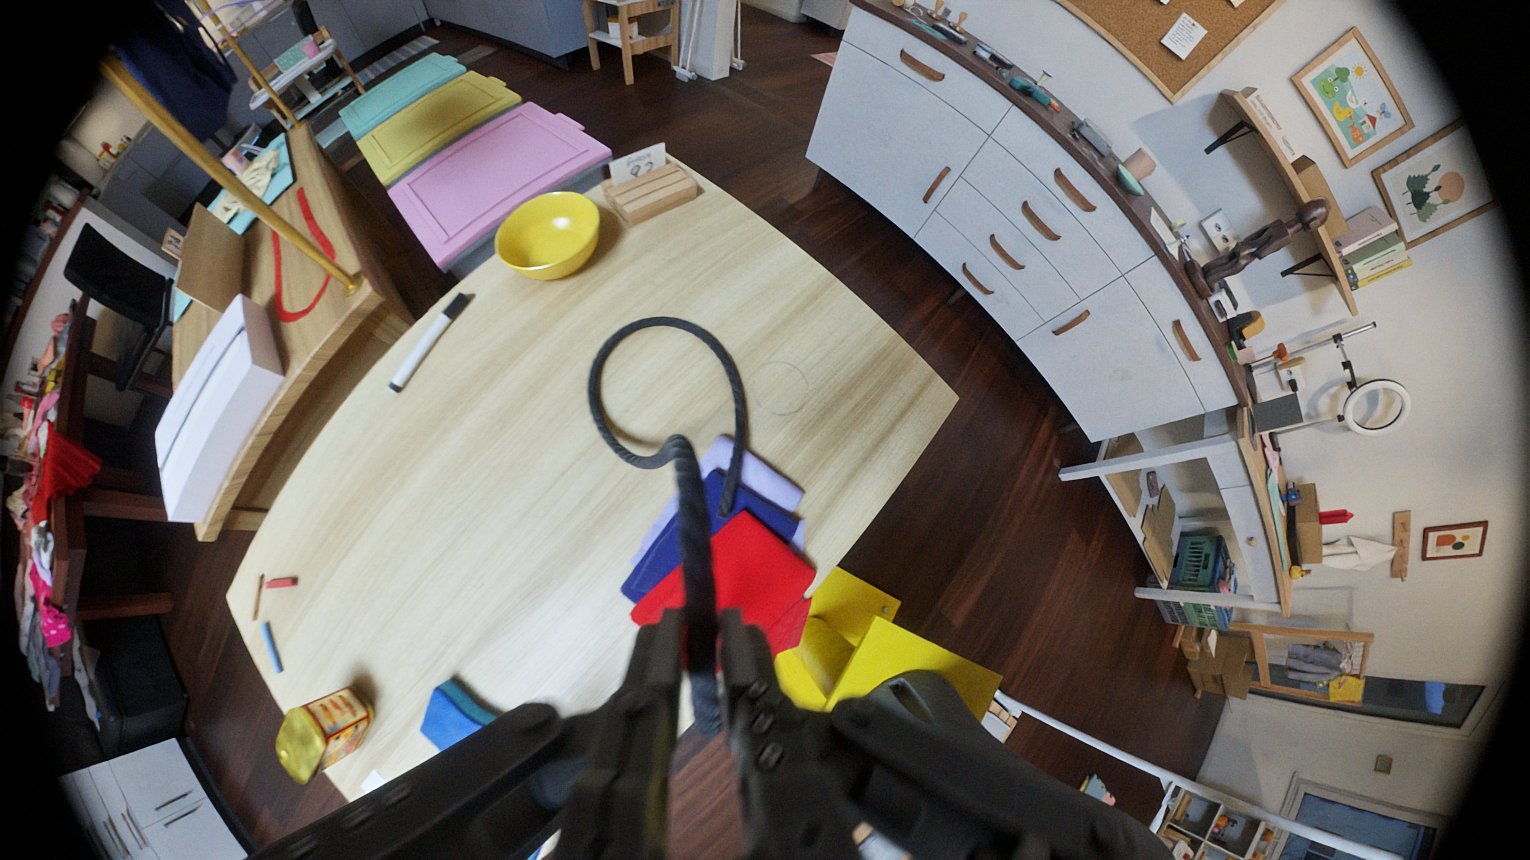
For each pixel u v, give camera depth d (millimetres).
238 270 198
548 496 306
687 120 1347
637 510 320
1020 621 1160
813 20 1928
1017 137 652
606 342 332
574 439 321
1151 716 1236
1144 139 566
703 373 356
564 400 325
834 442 368
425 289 753
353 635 229
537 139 454
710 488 308
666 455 193
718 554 293
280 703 173
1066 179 627
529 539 295
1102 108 594
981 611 1135
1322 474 534
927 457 1202
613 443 300
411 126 414
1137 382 871
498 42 1316
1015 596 1174
